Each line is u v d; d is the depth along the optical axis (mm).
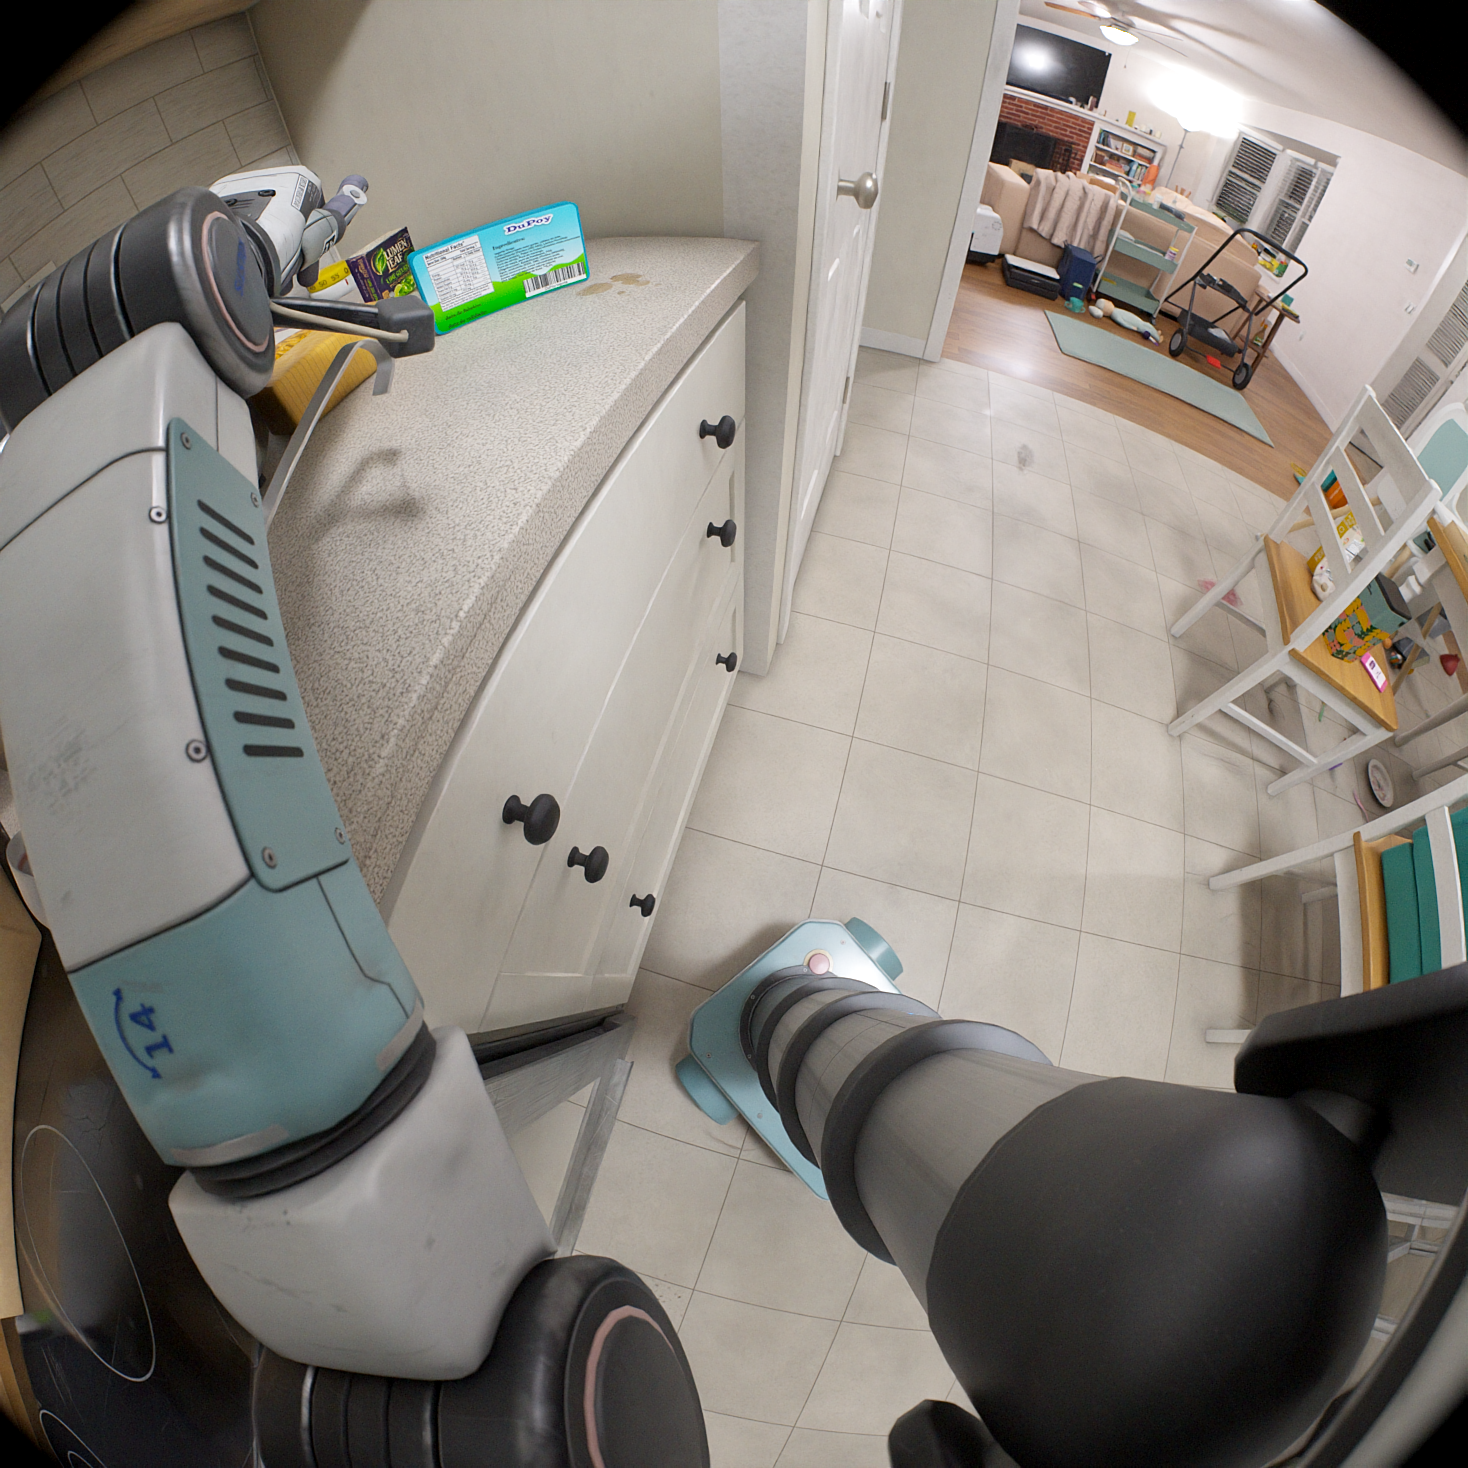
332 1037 76
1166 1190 60
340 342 285
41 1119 120
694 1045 770
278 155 274
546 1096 463
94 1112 130
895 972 909
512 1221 97
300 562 246
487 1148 104
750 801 1149
